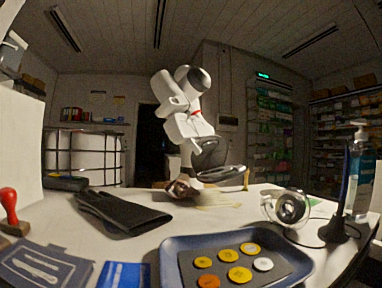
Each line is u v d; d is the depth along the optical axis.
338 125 2.166
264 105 2.235
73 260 0.099
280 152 2.229
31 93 2.075
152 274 0.121
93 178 1.527
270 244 0.167
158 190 0.447
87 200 0.250
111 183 1.722
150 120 8.279
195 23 1.871
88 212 0.231
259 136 2.430
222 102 2.310
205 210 0.312
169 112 0.434
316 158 2.861
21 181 0.175
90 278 0.093
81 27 1.659
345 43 1.391
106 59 2.793
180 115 0.404
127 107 3.492
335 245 0.127
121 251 0.152
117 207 0.237
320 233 0.162
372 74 1.295
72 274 0.080
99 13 1.472
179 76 0.693
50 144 1.142
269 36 1.923
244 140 2.394
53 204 0.225
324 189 2.463
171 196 0.360
